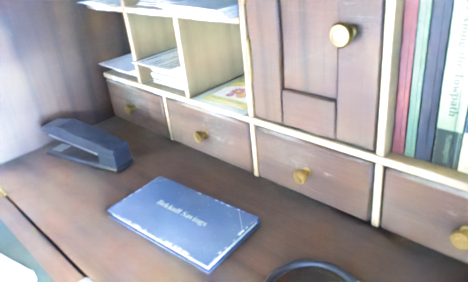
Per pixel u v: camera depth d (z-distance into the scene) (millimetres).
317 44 395
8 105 629
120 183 554
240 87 578
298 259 397
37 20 628
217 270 395
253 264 397
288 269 378
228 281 381
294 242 418
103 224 477
